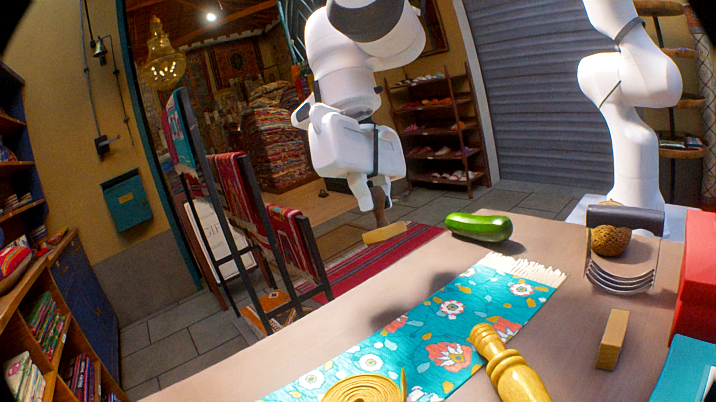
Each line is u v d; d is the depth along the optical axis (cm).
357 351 41.7
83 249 192.5
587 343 31.2
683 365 17.1
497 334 34.3
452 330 41.0
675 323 23.3
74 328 111.5
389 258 235.3
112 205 197.5
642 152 50.1
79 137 184.9
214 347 179.9
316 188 470.2
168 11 732.6
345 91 45.4
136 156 214.5
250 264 229.6
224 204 142.8
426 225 270.5
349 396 31.9
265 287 238.2
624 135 52.1
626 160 53.6
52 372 68.3
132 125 208.9
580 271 43.5
